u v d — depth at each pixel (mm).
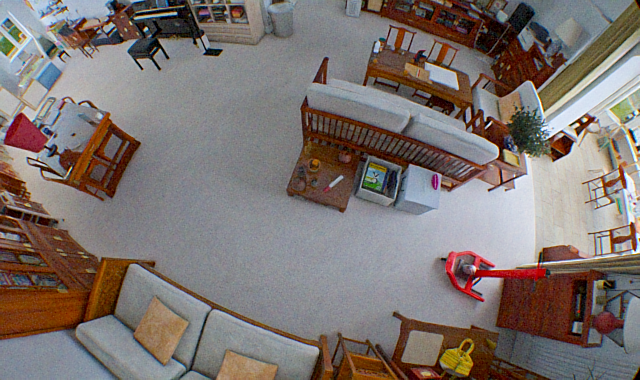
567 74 1579
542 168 2428
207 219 2162
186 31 3059
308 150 2130
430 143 1706
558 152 2365
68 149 1543
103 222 2109
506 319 1664
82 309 1167
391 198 1976
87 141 1566
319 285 1968
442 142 1615
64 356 757
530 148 1475
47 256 1216
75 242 1910
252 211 2199
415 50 3122
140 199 2221
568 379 803
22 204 1621
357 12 3316
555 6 1649
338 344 1684
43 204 2151
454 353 1321
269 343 1403
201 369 1296
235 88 2758
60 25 2984
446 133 1501
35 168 2378
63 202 2177
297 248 2083
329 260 2047
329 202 2042
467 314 1827
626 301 614
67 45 3616
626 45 676
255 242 2096
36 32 2900
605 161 2566
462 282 1947
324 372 1121
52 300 886
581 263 1114
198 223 2146
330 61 2940
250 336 1413
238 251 2062
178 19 2806
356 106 1591
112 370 891
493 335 1407
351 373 1066
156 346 1200
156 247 2043
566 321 980
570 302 1016
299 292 1944
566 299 1069
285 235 2123
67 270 1282
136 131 2553
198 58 3023
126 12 2672
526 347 1479
